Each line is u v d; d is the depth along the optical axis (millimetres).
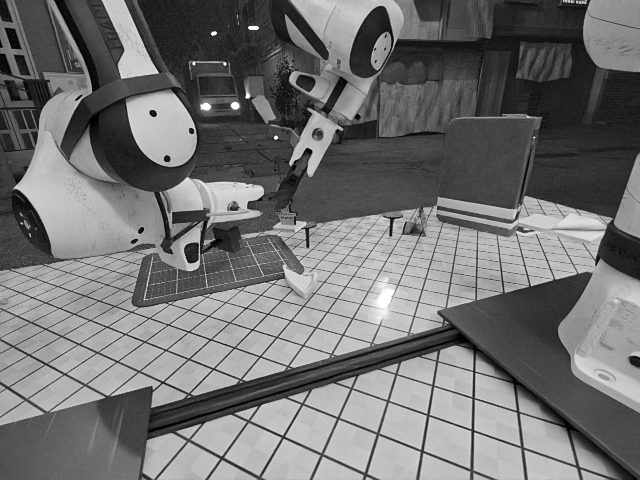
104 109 256
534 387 316
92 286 583
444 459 282
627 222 305
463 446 292
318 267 623
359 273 595
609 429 274
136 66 266
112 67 252
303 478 271
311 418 323
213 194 451
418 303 500
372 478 269
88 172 322
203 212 421
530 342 375
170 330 459
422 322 457
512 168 681
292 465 281
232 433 311
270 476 273
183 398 350
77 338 450
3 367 402
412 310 484
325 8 429
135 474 253
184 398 325
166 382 372
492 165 707
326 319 471
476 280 558
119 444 276
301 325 460
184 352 417
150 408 313
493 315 424
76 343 440
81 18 237
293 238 763
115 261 678
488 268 597
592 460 277
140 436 282
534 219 800
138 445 275
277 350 414
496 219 733
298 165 563
